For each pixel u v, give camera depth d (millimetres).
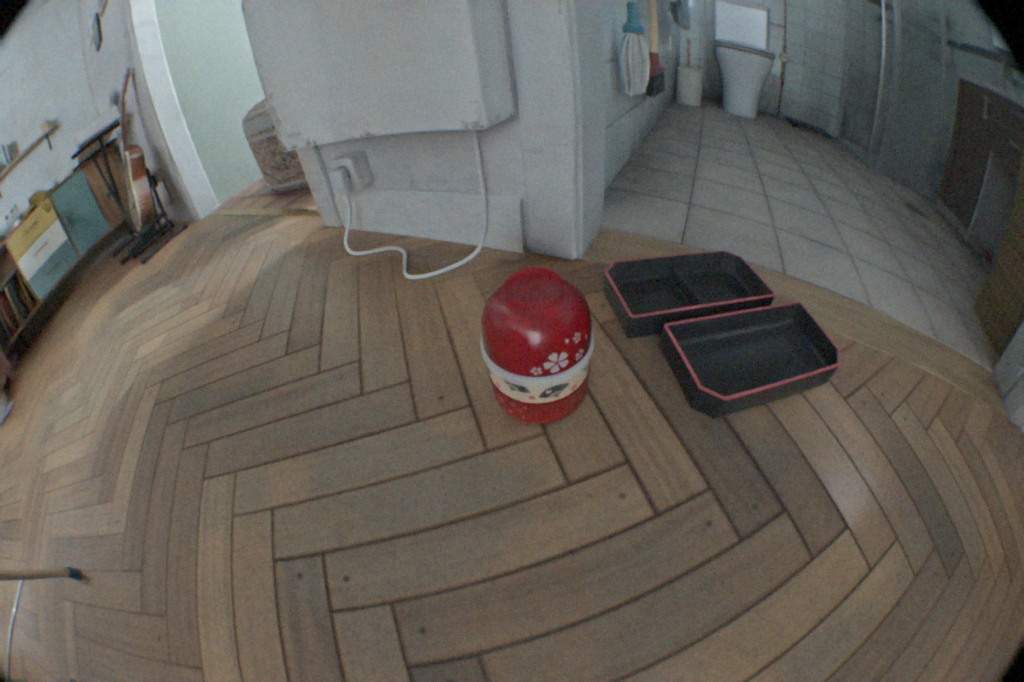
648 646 229
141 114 869
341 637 253
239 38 971
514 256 619
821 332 381
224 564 297
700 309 435
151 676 173
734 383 389
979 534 139
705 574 262
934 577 153
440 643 251
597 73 421
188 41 759
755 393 341
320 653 240
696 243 597
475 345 485
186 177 1085
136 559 284
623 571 279
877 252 560
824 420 337
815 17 987
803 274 518
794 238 600
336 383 467
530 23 329
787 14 1104
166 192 1270
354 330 536
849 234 613
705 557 273
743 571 254
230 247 887
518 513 330
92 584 235
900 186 959
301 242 792
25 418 522
